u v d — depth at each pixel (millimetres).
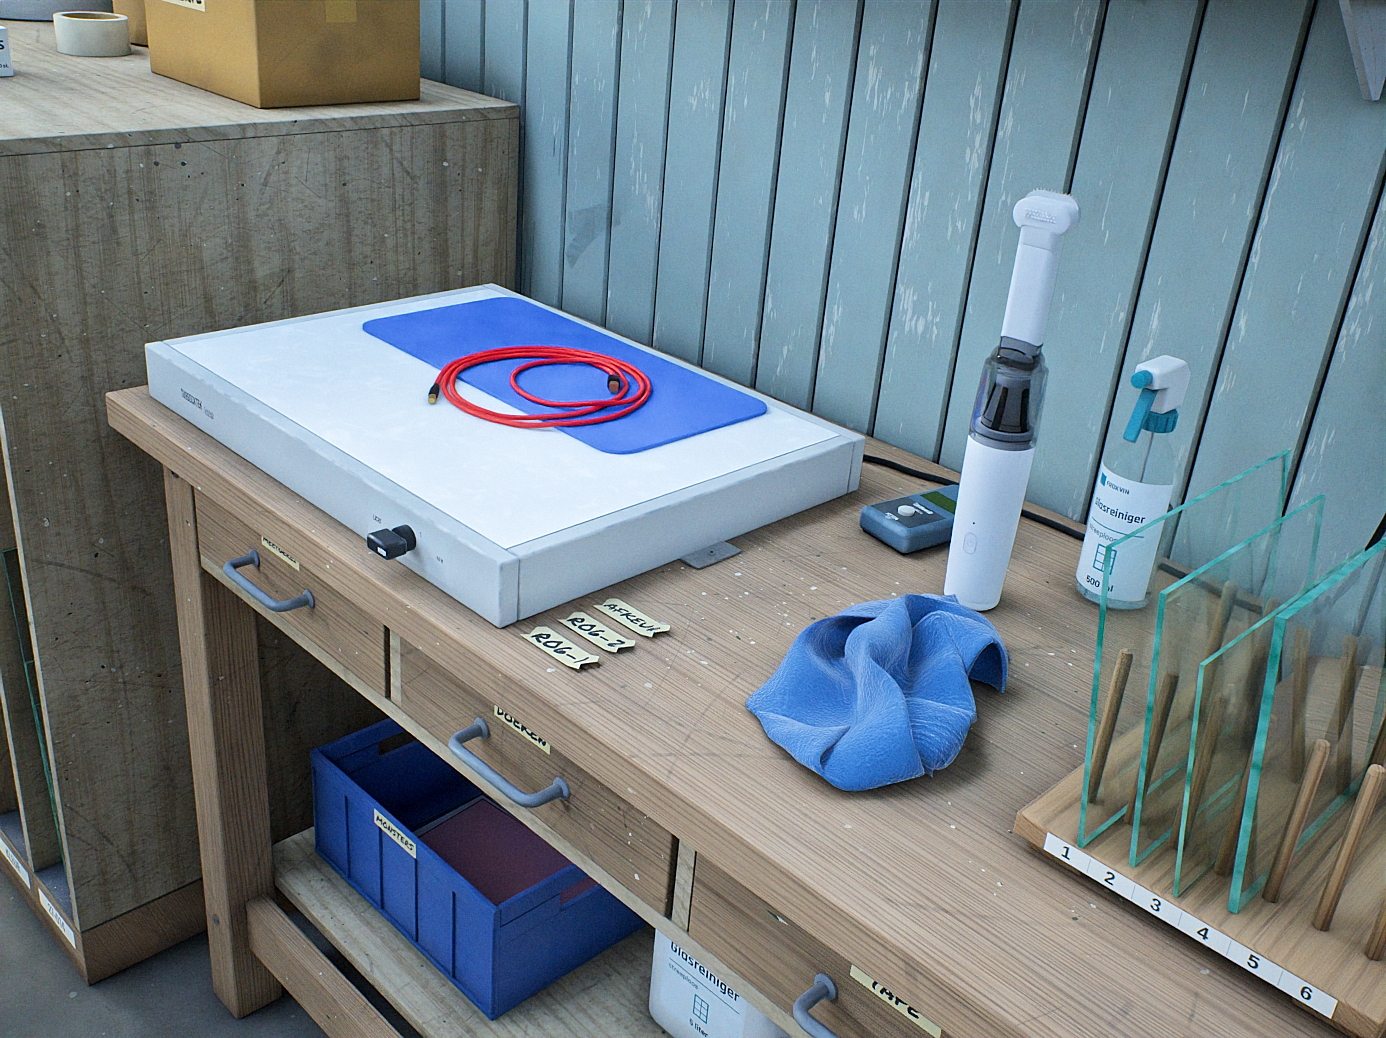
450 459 1270
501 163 1882
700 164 1670
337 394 1395
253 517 1317
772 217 1614
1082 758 1018
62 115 1548
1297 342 1207
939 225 1444
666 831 1035
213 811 1715
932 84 1406
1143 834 858
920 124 1434
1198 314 1266
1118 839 885
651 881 1066
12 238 1456
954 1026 806
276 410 1344
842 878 874
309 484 1291
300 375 1435
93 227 1514
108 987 1893
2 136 1424
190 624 1609
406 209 1798
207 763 1687
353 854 1779
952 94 1392
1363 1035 766
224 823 1714
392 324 1598
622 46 1713
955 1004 801
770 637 1142
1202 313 1263
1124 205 1290
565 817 1132
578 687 1050
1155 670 813
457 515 1164
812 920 874
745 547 1291
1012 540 1189
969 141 1392
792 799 944
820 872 877
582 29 1757
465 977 1639
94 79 1775
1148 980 813
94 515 1640
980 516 1169
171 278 1600
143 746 1811
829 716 1035
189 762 1874
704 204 1682
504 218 1921
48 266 1494
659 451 1328
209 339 1513
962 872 888
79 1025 1830
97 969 1891
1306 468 1230
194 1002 1881
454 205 1851
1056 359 1385
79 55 1936
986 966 812
